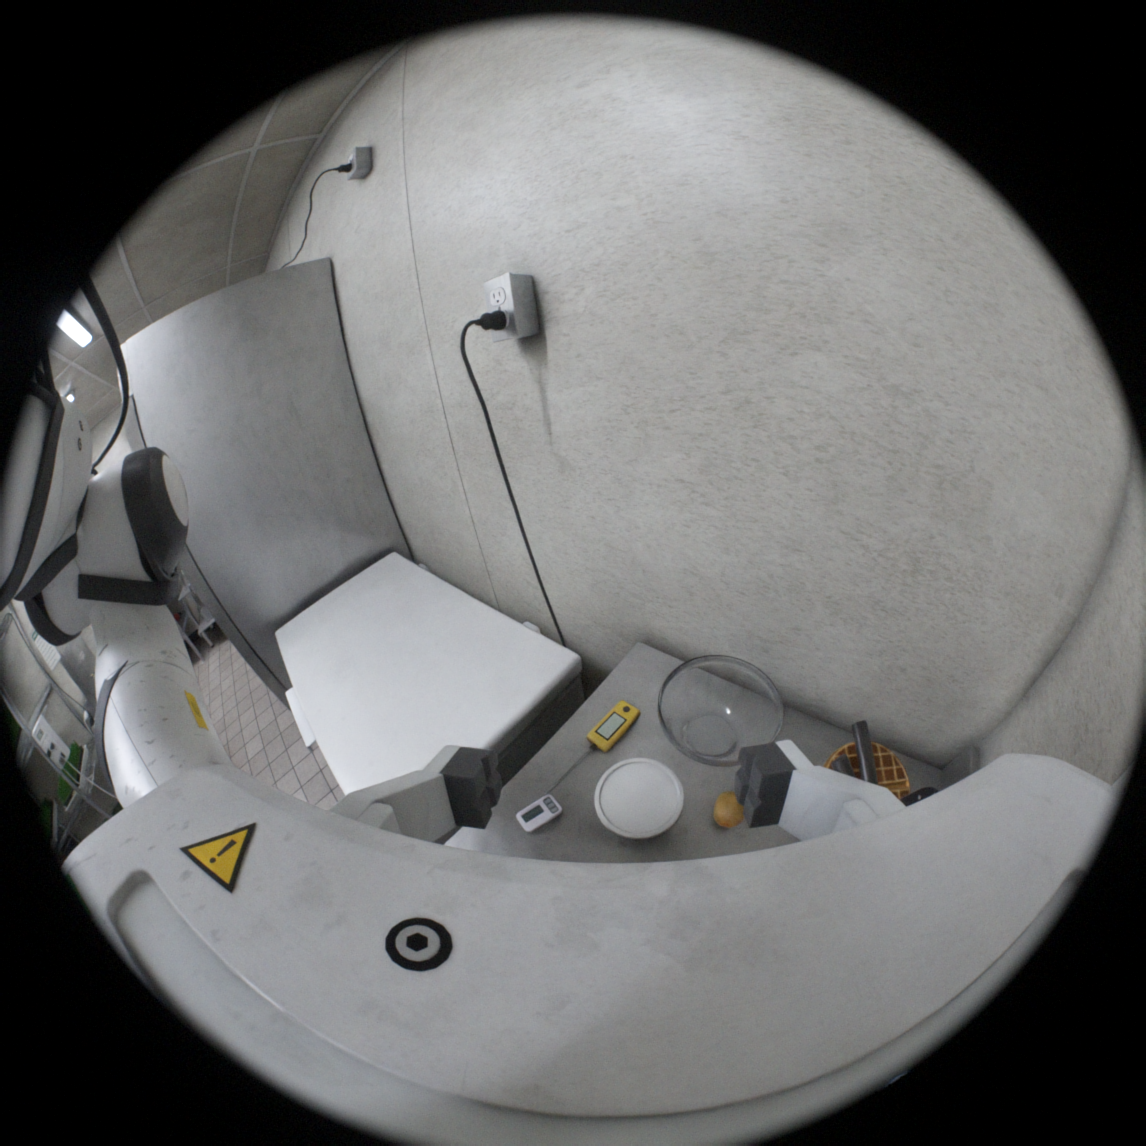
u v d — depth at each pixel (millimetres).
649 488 512
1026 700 193
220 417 603
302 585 1025
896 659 367
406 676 744
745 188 169
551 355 472
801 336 259
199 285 630
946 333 142
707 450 418
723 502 446
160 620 146
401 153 267
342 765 560
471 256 417
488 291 400
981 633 251
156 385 365
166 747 97
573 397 498
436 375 660
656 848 393
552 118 166
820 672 474
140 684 102
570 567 744
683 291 305
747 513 431
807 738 478
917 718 369
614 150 193
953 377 164
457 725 634
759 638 526
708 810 424
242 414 660
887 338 196
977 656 263
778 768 69
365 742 606
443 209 363
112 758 60
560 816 448
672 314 332
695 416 401
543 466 626
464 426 702
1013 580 194
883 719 420
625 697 605
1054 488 108
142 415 364
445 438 772
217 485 674
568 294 388
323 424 898
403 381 749
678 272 291
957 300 107
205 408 547
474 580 1095
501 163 257
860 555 349
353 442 1011
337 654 821
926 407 206
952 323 129
